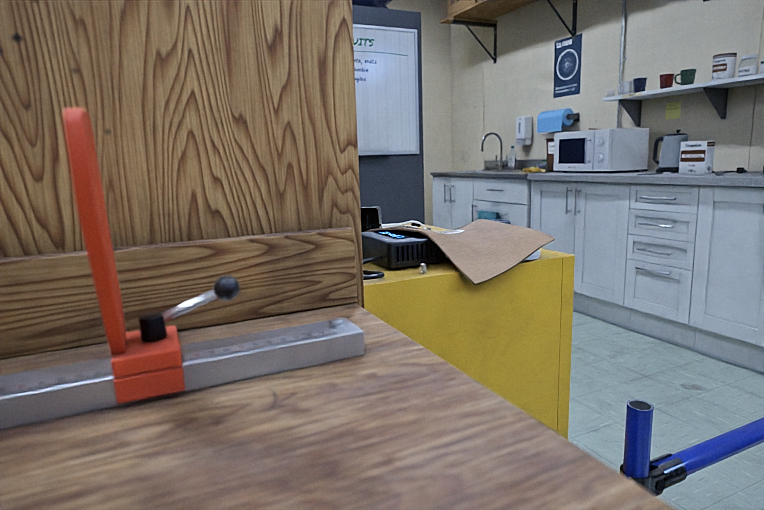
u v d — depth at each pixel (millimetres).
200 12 453
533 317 880
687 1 2983
